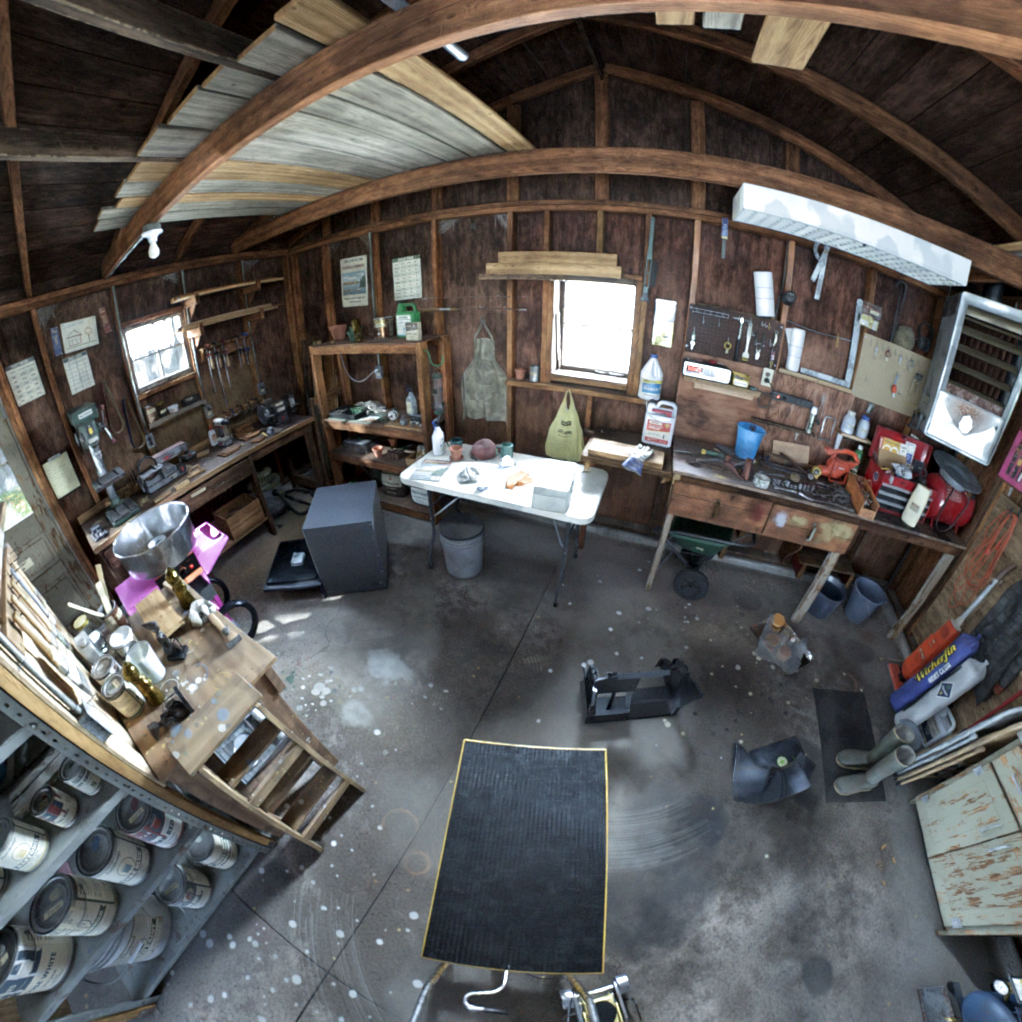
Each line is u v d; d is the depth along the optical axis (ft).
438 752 5.058
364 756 4.873
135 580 4.618
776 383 6.381
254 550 9.096
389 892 3.059
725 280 6.062
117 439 6.100
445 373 8.963
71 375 4.492
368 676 6.205
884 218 2.644
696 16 2.036
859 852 2.475
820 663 5.803
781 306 5.675
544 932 1.739
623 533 9.642
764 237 5.207
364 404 10.395
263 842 3.085
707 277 6.194
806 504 5.647
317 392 9.592
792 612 7.129
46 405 4.065
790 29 0.828
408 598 7.946
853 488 5.501
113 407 5.801
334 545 7.223
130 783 1.637
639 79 4.142
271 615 7.227
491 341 8.743
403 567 8.796
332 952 2.152
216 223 5.939
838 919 1.817
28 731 0.946
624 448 7.206
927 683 3.659
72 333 4.210
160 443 7.376
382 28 1.229
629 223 6.230
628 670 6.356
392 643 6.893
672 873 3.177
